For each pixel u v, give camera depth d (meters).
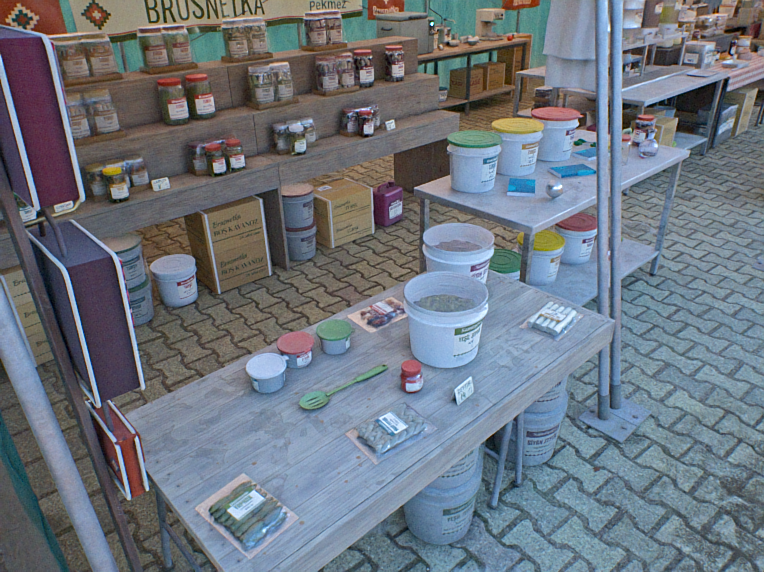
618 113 2.175
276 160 3.571
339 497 1.483
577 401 2.720
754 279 3.672
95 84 3.147
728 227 4.362
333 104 3.946
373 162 5.939
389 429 1.648
